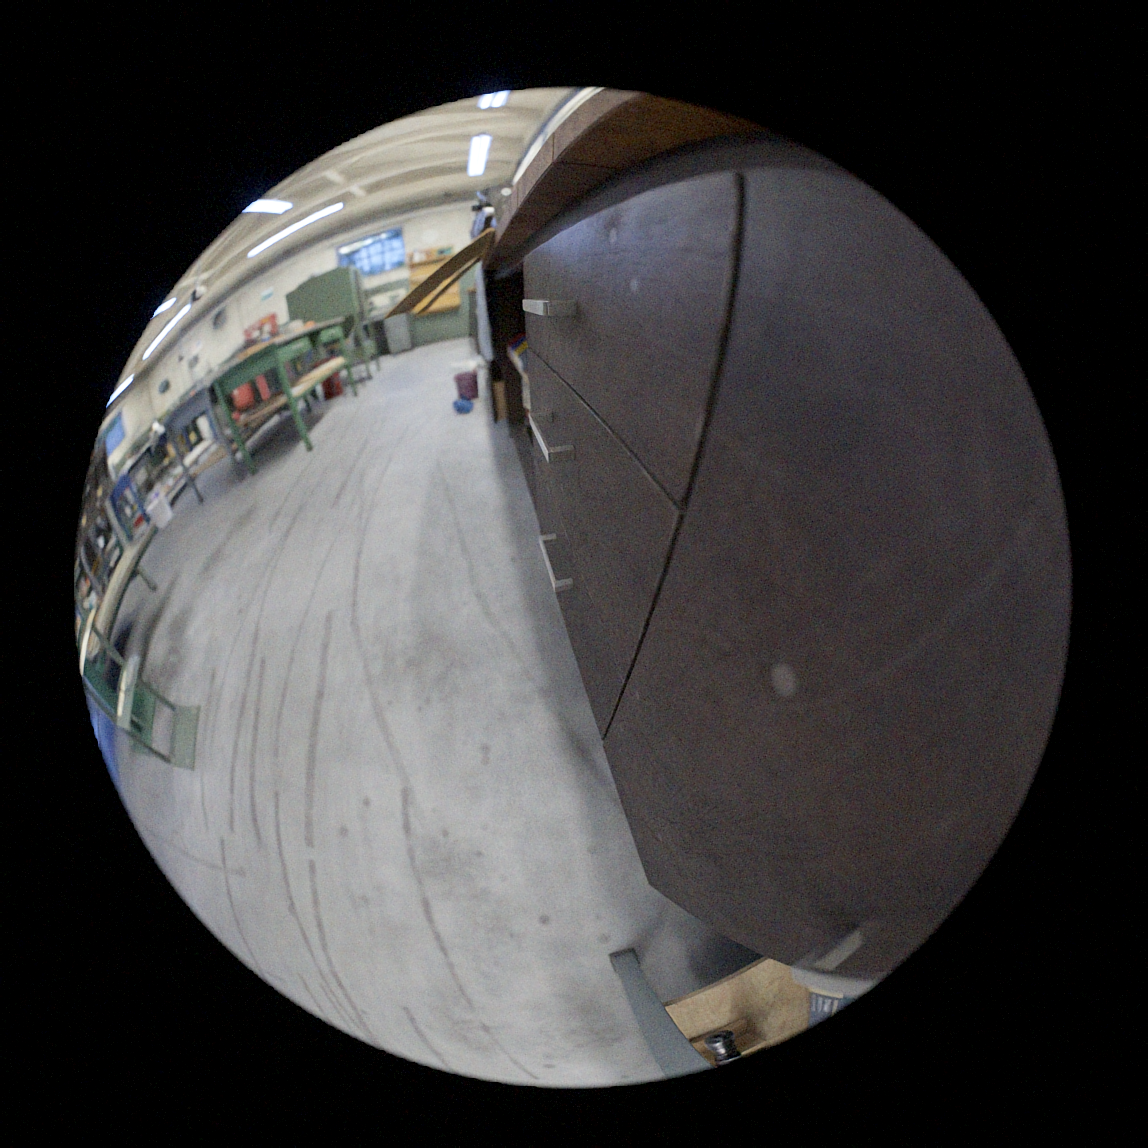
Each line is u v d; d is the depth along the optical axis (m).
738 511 0.124
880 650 0.068
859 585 0.074
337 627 0.830
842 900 0.062
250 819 0.427
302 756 0.579
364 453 1.563
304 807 0.498
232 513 1.297
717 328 0.098
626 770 0.421
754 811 0.136
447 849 0.499
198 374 2.419
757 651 0.128
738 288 0.079
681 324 0.118
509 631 0.840
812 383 0.070
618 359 0.190
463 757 0.630
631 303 0.149
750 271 0.069
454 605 0.891
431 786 0.583
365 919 0.356
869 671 0.072
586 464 0.320
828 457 0.075
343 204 1.257
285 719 0.632
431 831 0.520
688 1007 0.166
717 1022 0.125
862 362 0.051
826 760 0.089
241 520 1.234
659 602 0.221
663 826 0.294
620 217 0.116
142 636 0.683
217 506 1.390
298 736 0.610
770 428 0.094
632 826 0.453
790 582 0.103
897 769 0.057
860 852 0.063
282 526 1.163
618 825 0.546
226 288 1.504
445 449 1.515
